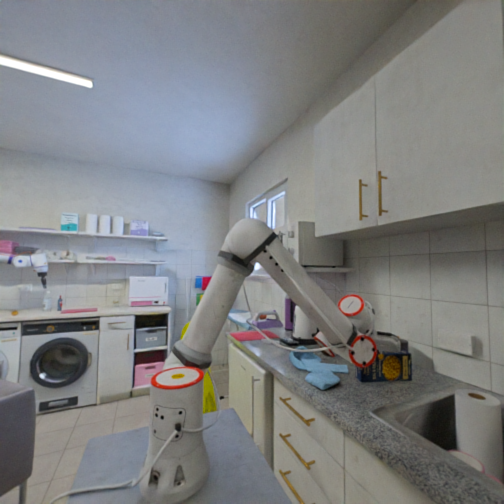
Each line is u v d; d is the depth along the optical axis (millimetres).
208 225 3602
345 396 857
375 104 1030
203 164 3077
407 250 1211
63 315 2357
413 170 873
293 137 2177
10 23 1328
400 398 847
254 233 613
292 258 630
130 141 2540
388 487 633
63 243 2883
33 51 1498
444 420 847
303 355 1201
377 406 795
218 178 3540
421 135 851
